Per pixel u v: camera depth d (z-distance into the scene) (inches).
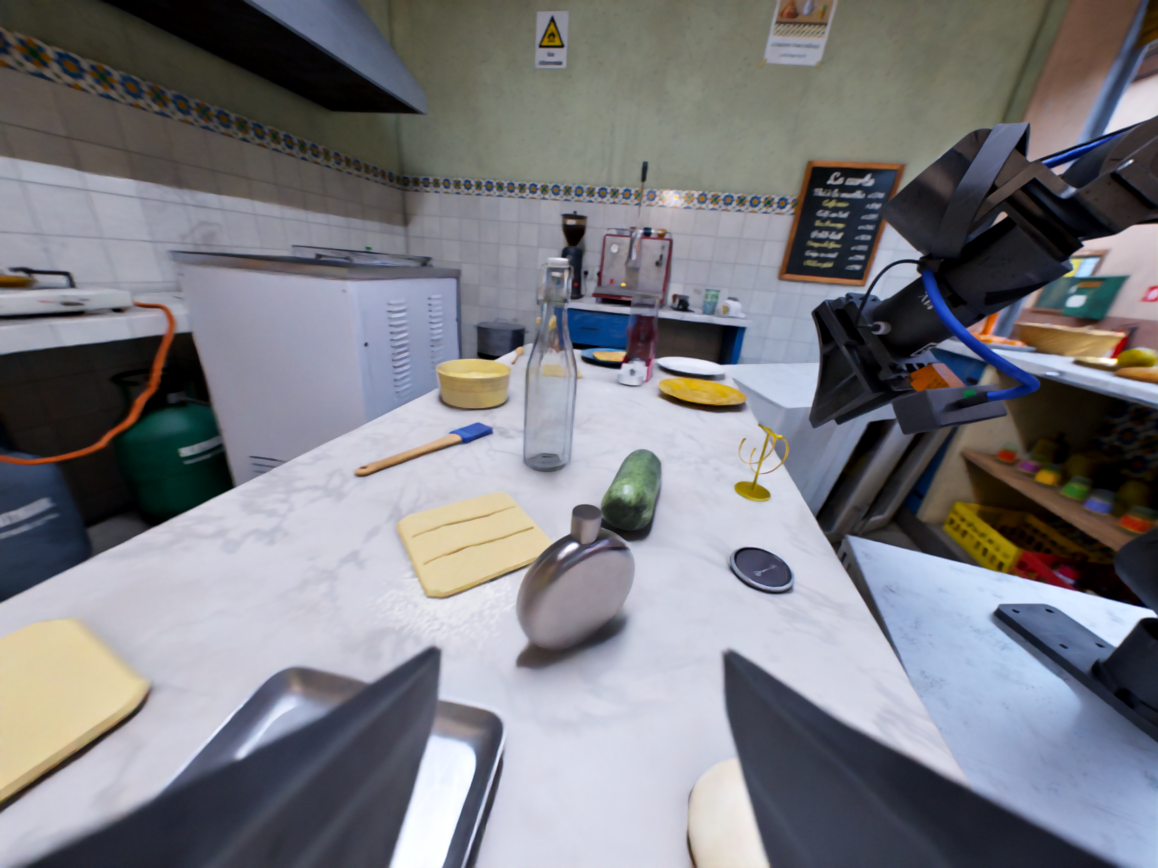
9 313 37.87
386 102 77.96
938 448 70.53
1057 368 51.84
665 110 94.44
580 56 94.27
